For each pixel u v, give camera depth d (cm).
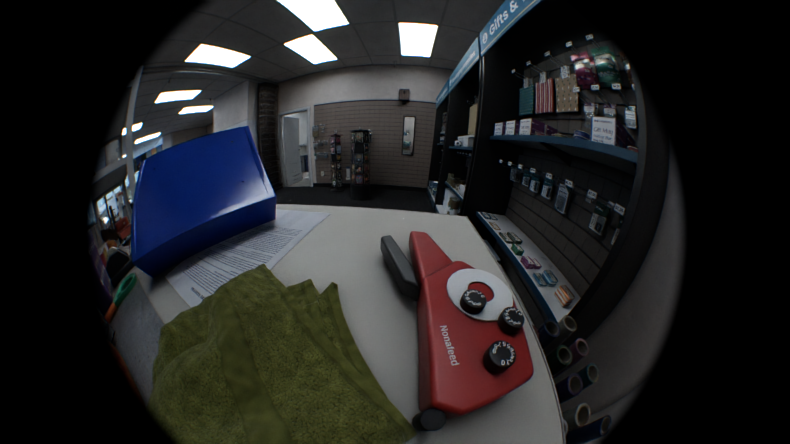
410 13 97.4
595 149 26.0
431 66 258.6
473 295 11.4
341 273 20.0
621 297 23.8
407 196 363.9
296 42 141.0
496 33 46.9
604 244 38.8
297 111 330.7
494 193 132.6
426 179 389.0
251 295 11.6
